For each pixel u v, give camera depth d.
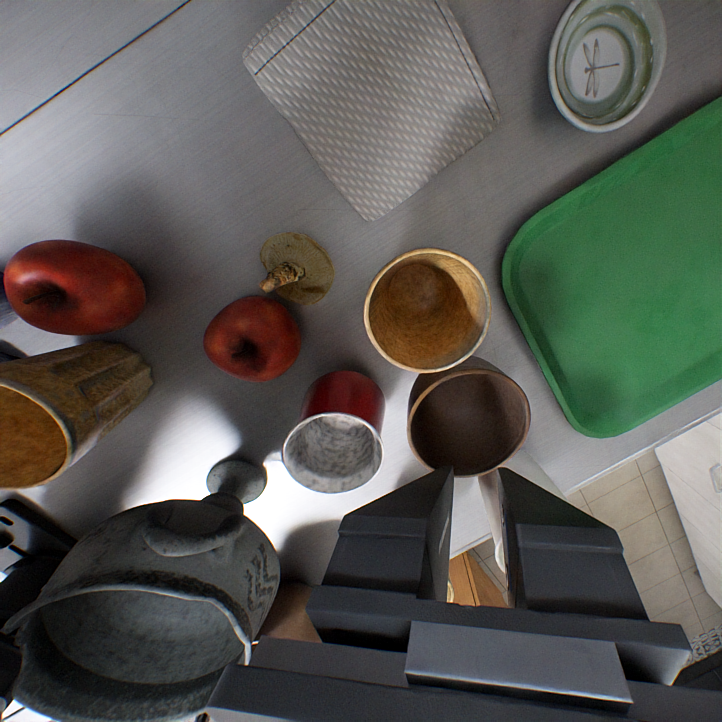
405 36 0.233
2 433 0.232
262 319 0.244
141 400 0.292
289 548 0.392
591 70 0.255
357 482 0.260
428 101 0.249
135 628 0.263
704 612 2.249
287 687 0.060
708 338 0.363
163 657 0.257
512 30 0.247
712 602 2.219
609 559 0.077
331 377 0.289
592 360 0.353
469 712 0.055
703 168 0.298
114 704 0.223
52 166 0.238
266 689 0.060
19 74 0.199
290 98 0.236
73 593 0.176
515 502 0.105
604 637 0.061
